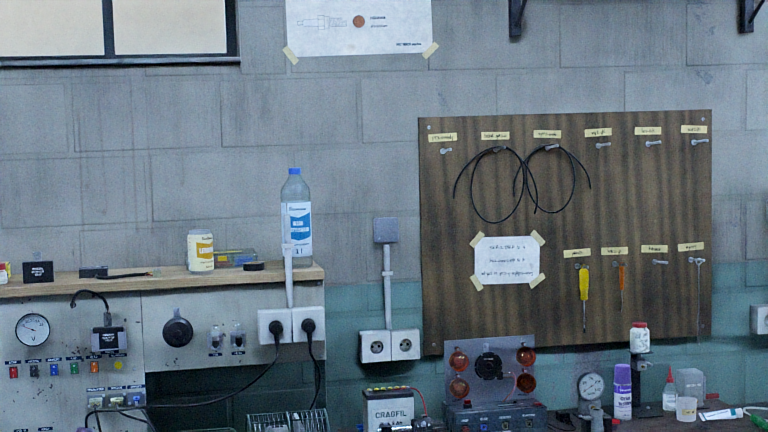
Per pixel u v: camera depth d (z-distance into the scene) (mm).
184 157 3185
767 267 3584
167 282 2952
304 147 3253
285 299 3031
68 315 2920
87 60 3087
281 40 3209
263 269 3068
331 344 3321
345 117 3267
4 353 2897
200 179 3199
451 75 3321
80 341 2932
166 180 3180
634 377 3453
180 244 3205
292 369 3305
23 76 3077
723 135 3514
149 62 3121
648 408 3445
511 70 3356
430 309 3355
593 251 3442
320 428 2960
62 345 2924
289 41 3212
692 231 3503
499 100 3355
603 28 3400
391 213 3323
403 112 3300
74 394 2942
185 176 3190
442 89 3318
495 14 3329
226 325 3006
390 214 3322
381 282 3336
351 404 3351
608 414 3410
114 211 3159
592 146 3410
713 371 3580
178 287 2959
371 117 3282
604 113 3408
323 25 3227
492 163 3352
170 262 3204
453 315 3371
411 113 3305
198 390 3254
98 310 2934
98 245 3159
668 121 3453
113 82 3128
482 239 3366
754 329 3565
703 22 3464
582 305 3451
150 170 3170
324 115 3254
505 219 3343
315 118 3249
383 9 3258
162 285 2950
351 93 3264
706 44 3472
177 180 3187
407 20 3275
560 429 3259
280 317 2987
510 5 3312
